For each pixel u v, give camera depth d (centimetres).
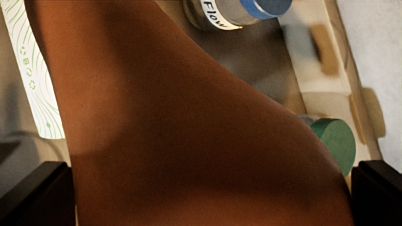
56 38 10.3
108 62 9.4
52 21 10.4
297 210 7.5
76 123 9.4
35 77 27.4
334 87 42.8
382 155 42.5
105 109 9.0
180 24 40.1
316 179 8.1
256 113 8.9
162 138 8.2
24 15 26.7
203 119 8.5
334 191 8.2
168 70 9.3
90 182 8.7
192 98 8.8
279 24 47.2
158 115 8.5
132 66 9.3
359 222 9.2
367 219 8.8
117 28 9.9
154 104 8.7
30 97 28.3
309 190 7.8
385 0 38.2
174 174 7.8
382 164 9.3
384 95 40.7
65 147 32.3
